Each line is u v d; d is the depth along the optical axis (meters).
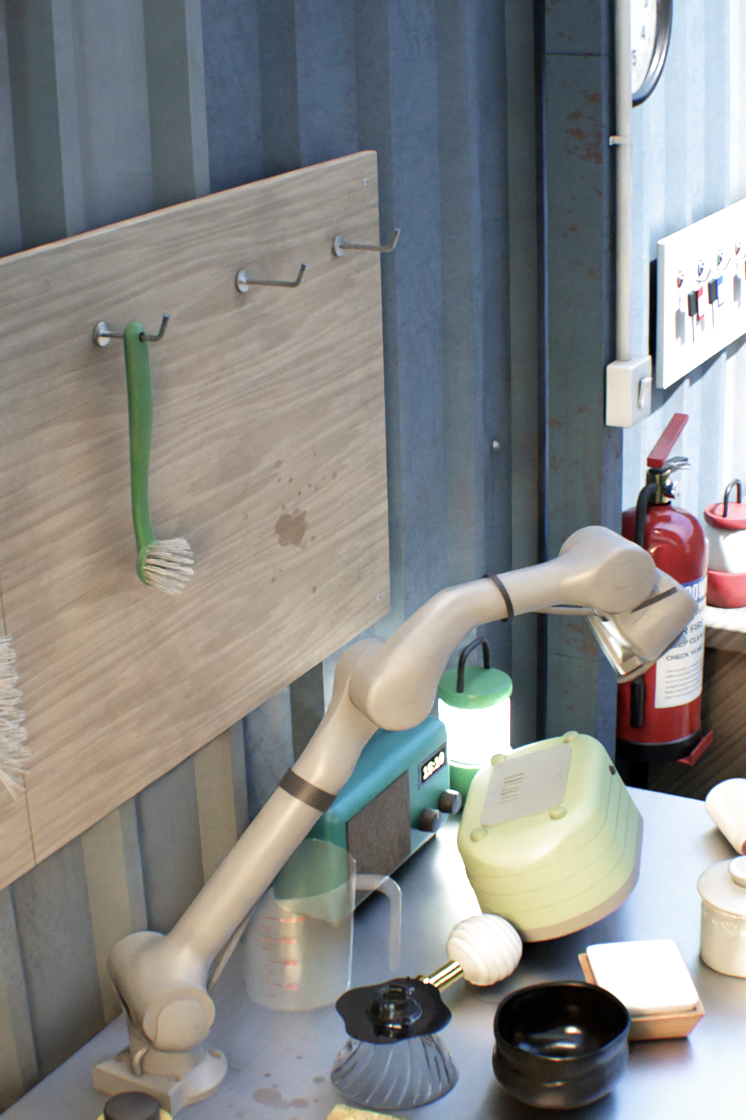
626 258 2.324
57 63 1.476
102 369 1.578
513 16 2.246
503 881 1.816
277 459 1.856
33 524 1.530
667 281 2.768
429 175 2.133
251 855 1.604
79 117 1.553
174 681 1.756
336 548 1.993
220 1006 1.776
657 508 2.606
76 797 1.644
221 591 1.804
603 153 2.257
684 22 2.732
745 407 3.310
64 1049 1.758
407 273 2.124
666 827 2.081
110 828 1.740
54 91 1.482
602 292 2.325
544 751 1.968
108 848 1.747
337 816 1.846
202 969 1.612
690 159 2.831
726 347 3.209
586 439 2.410
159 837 1.852
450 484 2.305
